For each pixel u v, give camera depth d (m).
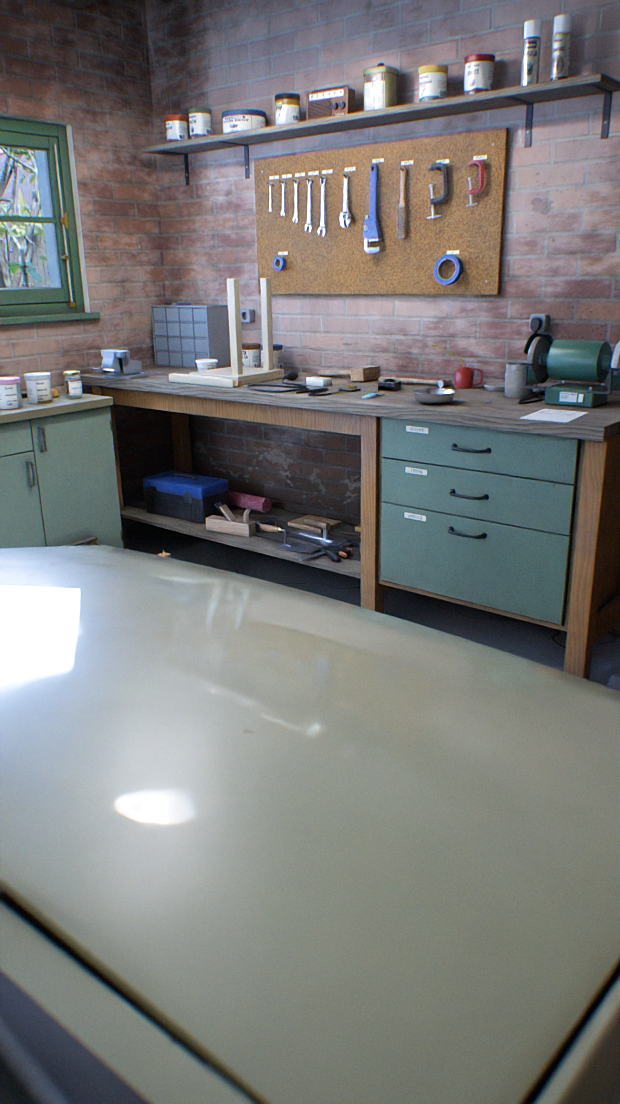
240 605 1.390
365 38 3.256
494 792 0.841
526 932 0.648
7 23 3.416
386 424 2.967
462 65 3.044
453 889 0.689
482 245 3.148
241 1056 0.516
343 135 3.431
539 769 0.899
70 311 3.948
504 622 3.294
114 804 0.763
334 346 3.745
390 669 1.145
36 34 3.522
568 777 0.890
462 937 0.636
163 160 4.099
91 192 3.875
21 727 0.893
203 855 0.701
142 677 1.043
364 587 3.229
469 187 3.119
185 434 4.421
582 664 2.723
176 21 3.820
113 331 4.123
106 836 0.715
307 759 0.871
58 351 3.900
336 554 3.399
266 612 1.361
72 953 1.152
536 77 2.775
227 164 3.854
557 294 3.047
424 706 1.027
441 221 3.227
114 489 3.766
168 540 4.389
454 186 3.155
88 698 0.974
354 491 3.894
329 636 1.264
